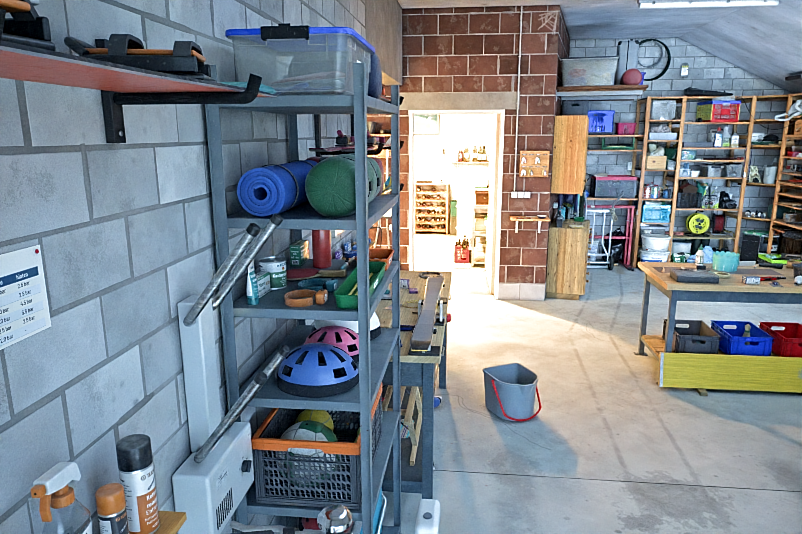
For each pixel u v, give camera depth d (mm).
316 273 2138
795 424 3781
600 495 3046
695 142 7719
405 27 6080
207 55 1650
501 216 6405
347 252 3322
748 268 4627
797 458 3388
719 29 6920
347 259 2295
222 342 1795
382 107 1895
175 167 1486
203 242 1651
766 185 7716
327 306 1786
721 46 7456
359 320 1721
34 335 1015
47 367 1048
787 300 4126
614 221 7958
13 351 969
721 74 7974
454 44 6066
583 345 5186
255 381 1453
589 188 8494
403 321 3089
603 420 3838
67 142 1086
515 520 2851
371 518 1850
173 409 1503
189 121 1554
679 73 8027
